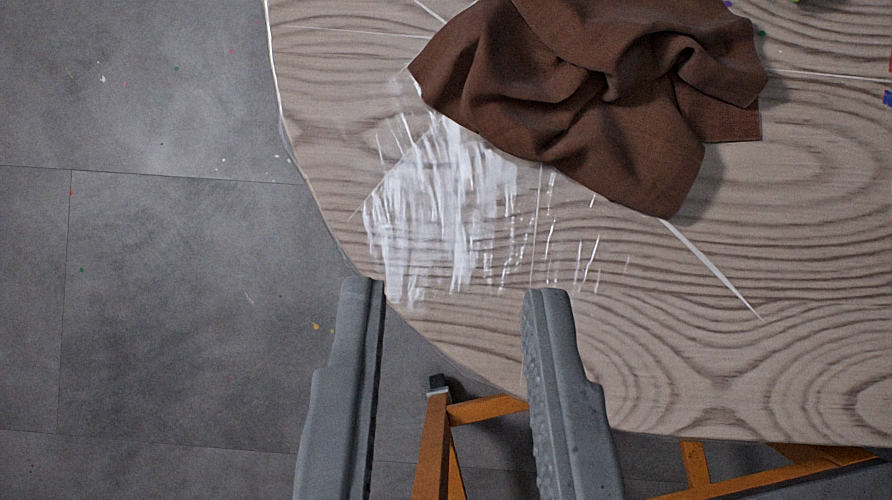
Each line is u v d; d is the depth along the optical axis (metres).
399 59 0.491
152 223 1.253
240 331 1.252
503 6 0.473
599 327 0.491
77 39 1.252
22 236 1.258
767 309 0.488
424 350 1.246
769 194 0.487
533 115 0.474
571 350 0.177
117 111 1.252
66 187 1.255
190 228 1.252
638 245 0.489
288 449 1.253
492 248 0.491
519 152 0.462
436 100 0.480
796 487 0.531
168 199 1.252
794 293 0.487
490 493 1.247
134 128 1.251
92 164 1.254
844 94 0.485
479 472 1.247
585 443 0.154
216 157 1.249
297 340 1.250
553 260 0.491
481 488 1.247
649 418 0.491
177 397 1.256
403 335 1.246
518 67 0.481
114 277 1.256
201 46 1.247
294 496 0.140
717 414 0.490
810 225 0.487
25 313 1.260
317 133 0.493
